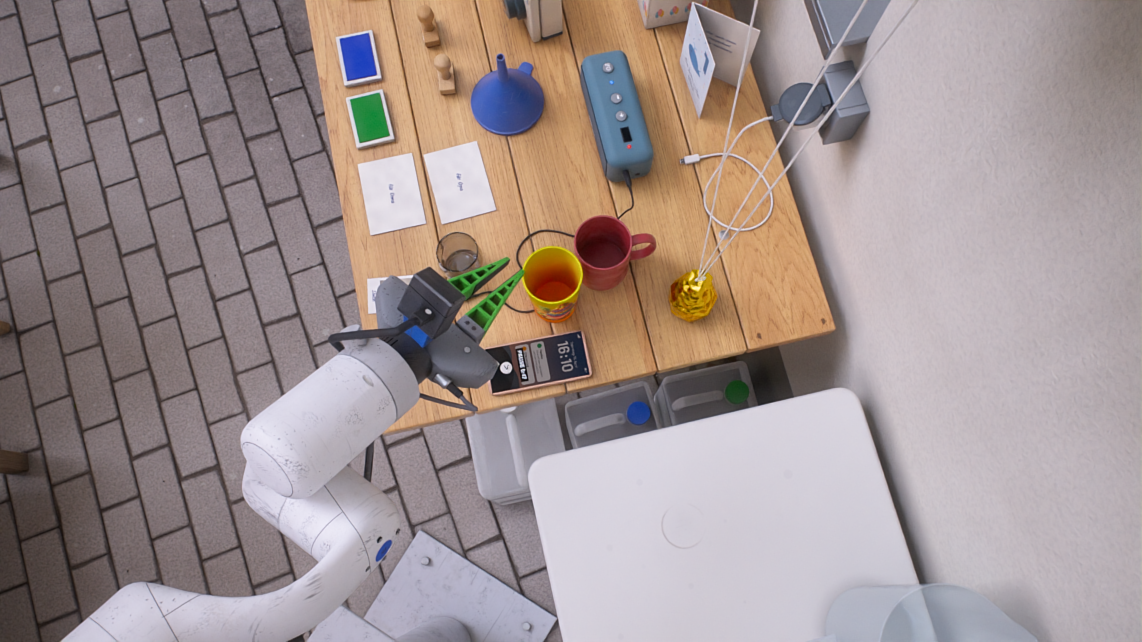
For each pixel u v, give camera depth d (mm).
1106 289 667
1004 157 760
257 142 2095
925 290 965
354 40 1293
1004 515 903
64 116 2113
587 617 1107
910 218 962
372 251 1216
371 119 1258
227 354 1957
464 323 746
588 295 1200
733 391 1669
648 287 1203
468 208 1231
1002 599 949
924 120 883
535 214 1231
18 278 2004
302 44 2166
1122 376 671
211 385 1938
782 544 1131
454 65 1294
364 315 1192
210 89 2133
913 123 907
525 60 1296
